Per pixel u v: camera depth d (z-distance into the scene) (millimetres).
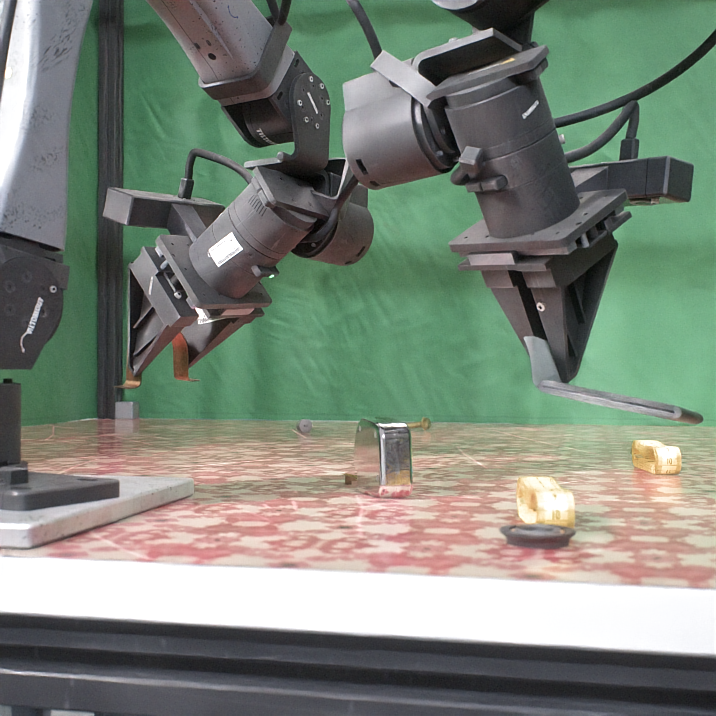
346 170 869
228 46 772
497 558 473
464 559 470
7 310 594
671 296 1495
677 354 1493
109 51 1648
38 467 877
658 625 415
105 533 539
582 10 1524
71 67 638
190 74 1657
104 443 1140
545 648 434
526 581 427
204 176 1653
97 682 478
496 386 1551
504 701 445
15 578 476
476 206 1549
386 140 661
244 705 463
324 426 1457
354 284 1596
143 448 1075
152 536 530
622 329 1503
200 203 916
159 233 1657
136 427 1424
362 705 451
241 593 453
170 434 1286
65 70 634
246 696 462
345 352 1599
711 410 1476
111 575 466
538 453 1028
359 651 451
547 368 681
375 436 682
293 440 1192
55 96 628
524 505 591
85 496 568
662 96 1500
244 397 1640
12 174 604
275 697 460
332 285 1609
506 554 483
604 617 419
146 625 473
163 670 482
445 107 649
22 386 1439
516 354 1541
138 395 1671
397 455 677
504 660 438
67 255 1565
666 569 449
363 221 895
